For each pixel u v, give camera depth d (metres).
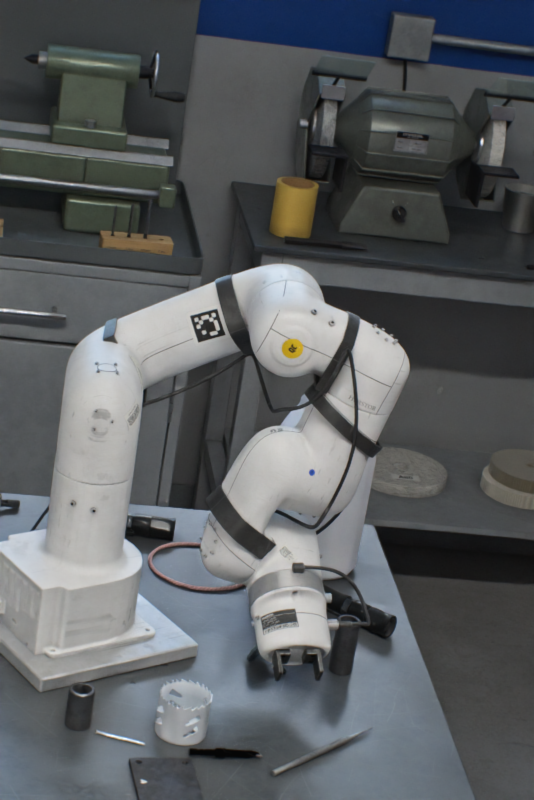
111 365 1.892
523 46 3.848
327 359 1.856
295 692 1.950
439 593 4.106
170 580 2.127
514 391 4.187
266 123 3.888
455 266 3.597
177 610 2.072
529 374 4.175
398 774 1.837
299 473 1.882
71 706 1.814
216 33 3.804
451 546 4.316
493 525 3.869
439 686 3.737
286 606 1.905
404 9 3.826
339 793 1.791
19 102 3.752
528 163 3.983
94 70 3.500
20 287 3.408
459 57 3.878
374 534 2.323
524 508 3.967
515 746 3.572
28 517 2.226
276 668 1.886
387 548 4.273
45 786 1.731
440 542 4.309
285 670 1.977
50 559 1.934
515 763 3.517
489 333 4.126
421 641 3.895
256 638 1.908
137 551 1.987
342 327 1.853
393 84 3.885
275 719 1.896
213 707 1.899
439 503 3.929
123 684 1.914
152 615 2.020
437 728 1.926
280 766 1.819
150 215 3.729
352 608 2.094
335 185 3.956
